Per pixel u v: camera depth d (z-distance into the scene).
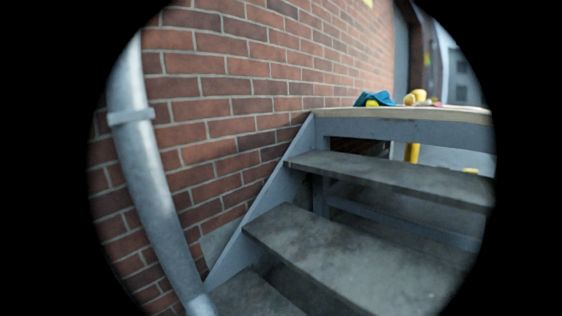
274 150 0.868
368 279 0.471
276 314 0.589
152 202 0.435
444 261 0.953
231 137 0.689
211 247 0.708
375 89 1.704
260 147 0.802
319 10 0.912
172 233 0.487
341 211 1.576
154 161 0.431
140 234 0.506
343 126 0.881
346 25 1.136
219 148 0.662
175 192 0.572
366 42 1.401
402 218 0.844
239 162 0.737
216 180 0.676
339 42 1.108
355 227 1.358
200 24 0.516
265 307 0.615
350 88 1.318
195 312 0.547
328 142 1.033
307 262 0.547
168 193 0.481
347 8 1.111
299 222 0.745
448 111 0.579
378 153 2.117
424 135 0.656
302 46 0.873
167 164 0.539
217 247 0.729
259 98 0.749
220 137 0.656
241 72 0.665
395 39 3.166
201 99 0.579
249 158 0.769
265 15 0.682
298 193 1.078
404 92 4.263
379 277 0.473
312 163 0.775
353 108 0.824
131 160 0.388
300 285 0.926
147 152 0.411
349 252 0.574
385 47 1.758
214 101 0.613
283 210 0.838
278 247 0.616
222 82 0.620
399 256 0.535
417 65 4.051
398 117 0.706
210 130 0.624
